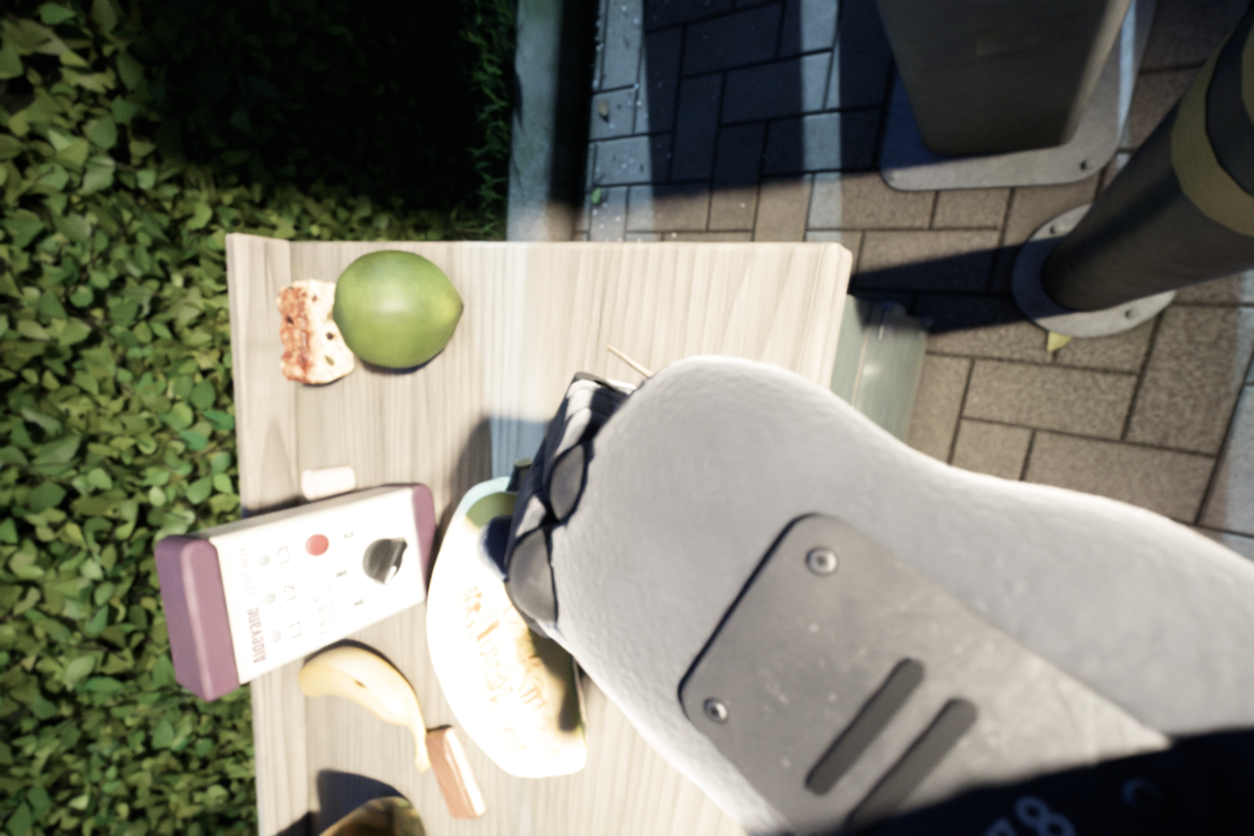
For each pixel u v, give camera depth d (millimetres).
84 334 974
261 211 1232
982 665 53
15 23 861
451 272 362
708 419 75
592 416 104
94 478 1015
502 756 316
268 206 1211
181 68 1053
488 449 362
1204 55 709
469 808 403
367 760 513
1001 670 52
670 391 81
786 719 64
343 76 1238
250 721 1420
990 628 53
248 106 1093
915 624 57
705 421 76
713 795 76
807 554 63
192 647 283
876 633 58
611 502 83
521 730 316
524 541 102
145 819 1237
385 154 1358
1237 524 743
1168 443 773
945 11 488
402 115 1359
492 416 356
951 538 59
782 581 65
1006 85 618
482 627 307
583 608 86
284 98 1158
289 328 414
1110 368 799
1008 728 51
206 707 1245
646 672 78
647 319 280
